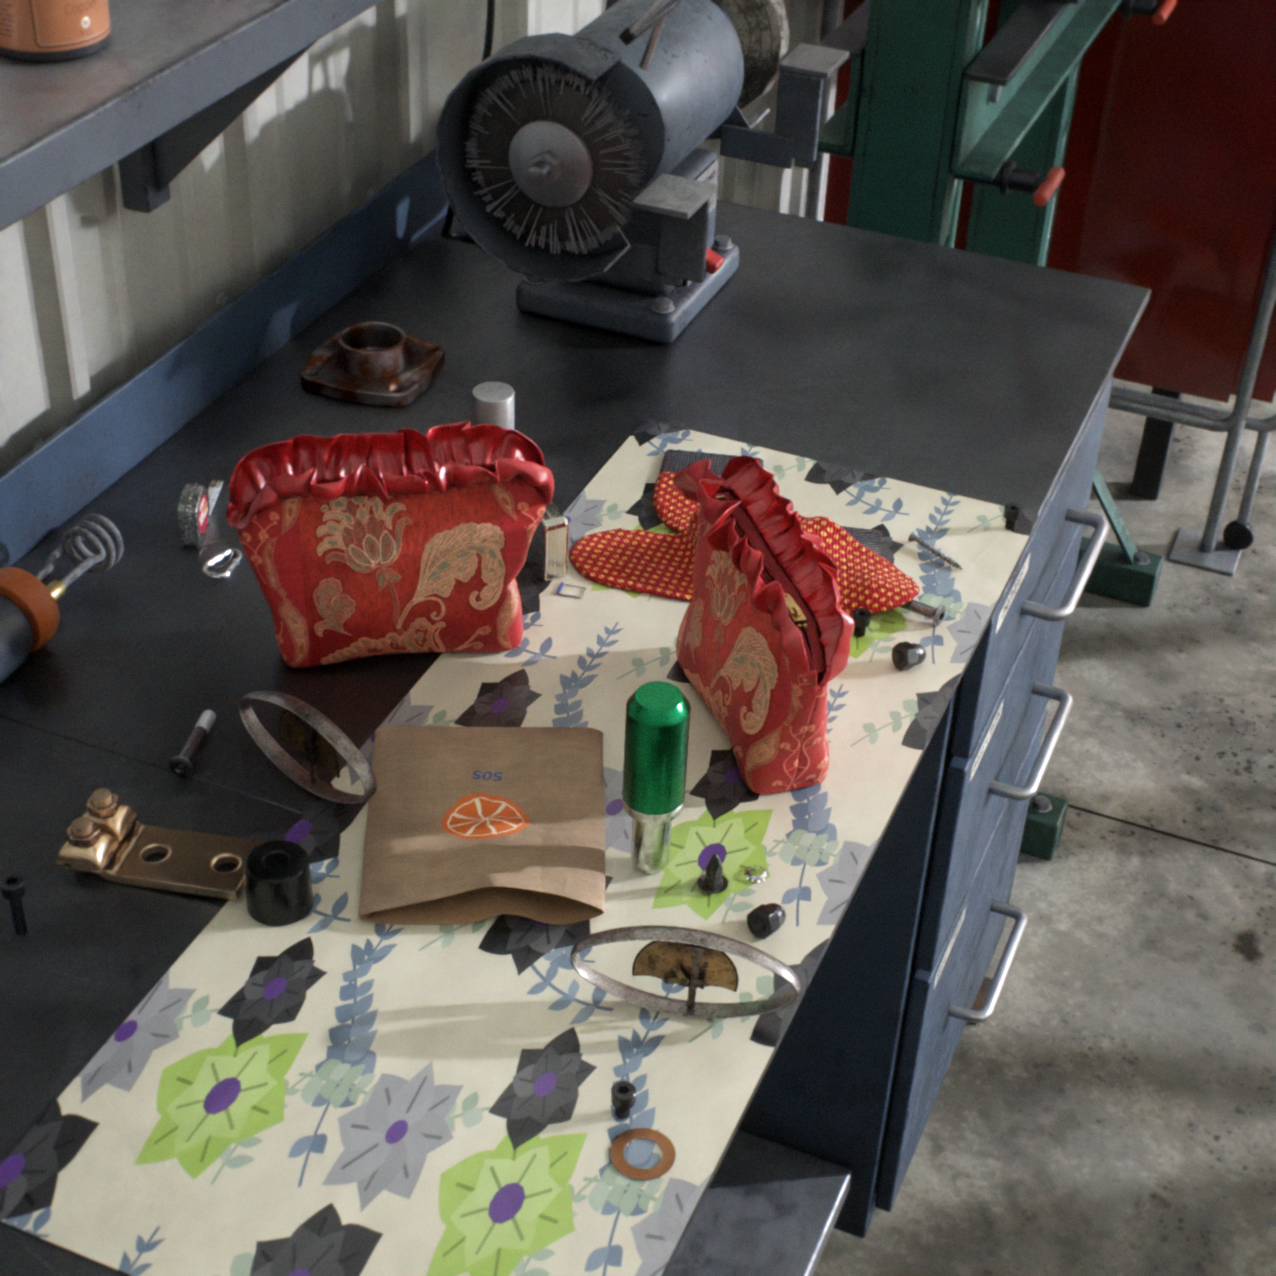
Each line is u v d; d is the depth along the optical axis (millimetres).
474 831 1205
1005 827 2013
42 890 1169
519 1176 1013
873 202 2164
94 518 1402
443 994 1112
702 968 1090
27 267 1439
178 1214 987
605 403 1650
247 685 1331
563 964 1133
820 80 1779
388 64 1832
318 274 1732
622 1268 971
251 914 1153
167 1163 1012
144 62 1133
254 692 1256
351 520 1297
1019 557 1496
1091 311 1815
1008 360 1734
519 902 1162
